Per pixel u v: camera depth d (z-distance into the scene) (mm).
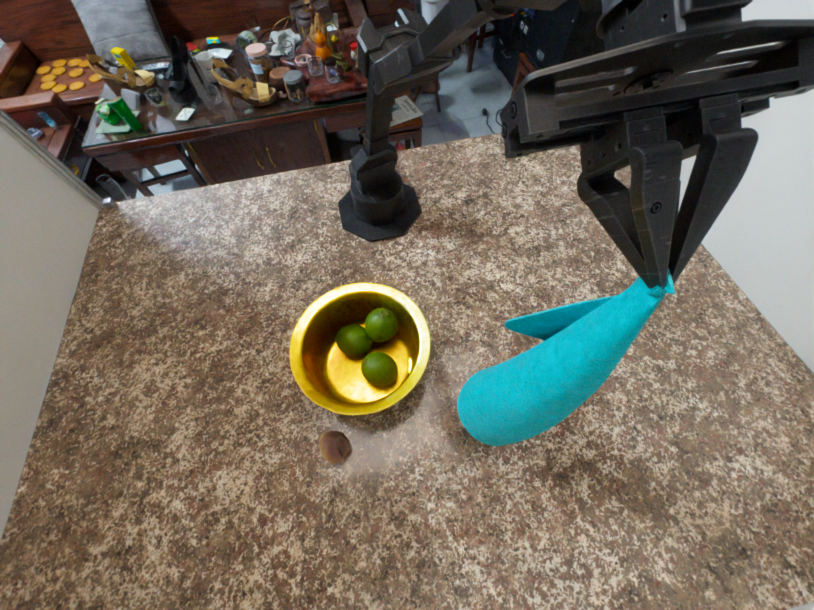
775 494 518
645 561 484
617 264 732
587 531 504
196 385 635
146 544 516
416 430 581
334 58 1425
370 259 763
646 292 196
